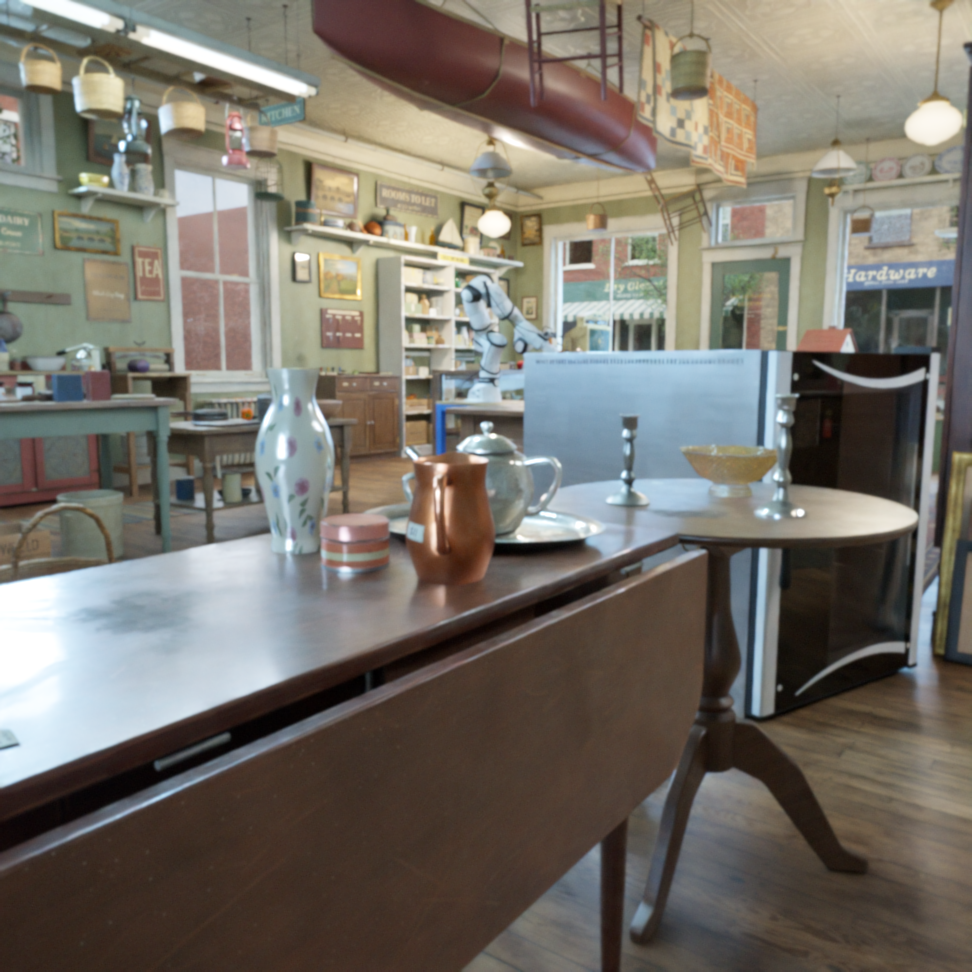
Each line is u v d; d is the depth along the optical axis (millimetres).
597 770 890
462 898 707
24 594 799
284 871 541
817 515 1427
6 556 3748
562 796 833
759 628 2251
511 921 774
